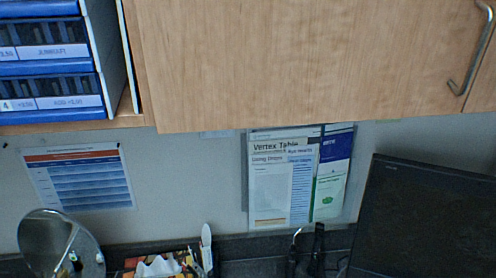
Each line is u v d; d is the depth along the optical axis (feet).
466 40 1.563
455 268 3.059
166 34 1.414
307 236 3.826
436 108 1.753
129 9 1.412
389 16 1.466
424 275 3.193
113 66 1.680
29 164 3.020
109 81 1.610
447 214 2.832
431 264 3.111
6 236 3.465
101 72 1.524
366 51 1.543
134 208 3.425
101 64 1.513
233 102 1.617
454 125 3.259
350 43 1.515
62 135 2.899
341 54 1.539
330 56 1.539
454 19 1.503
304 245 3.907
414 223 2.960
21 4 1.322
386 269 3.287
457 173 2.662
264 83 1.579
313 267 3.567
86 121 1.673
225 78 1.546
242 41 1.462
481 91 1.724
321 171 3.223
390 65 1.593
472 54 1.605
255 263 3.906
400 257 3.172
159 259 3.489
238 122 1.680
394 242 3.112
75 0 1.348
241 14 1.400
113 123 1.693
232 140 3.098
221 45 1.462
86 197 3.285
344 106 1.690
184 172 3.243
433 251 3.040
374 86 1.646
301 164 3.140
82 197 3.280
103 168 3.121
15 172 3.055
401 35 1.519
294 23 1.442
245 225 3.723
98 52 1.483
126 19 1.432
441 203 2.801
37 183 3.140
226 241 3.737
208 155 3.163
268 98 1.624
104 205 3.363
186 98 1.581
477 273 3.019
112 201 3.345
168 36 1.419
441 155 3.452
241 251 3.854
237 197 3.486
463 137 3.352
